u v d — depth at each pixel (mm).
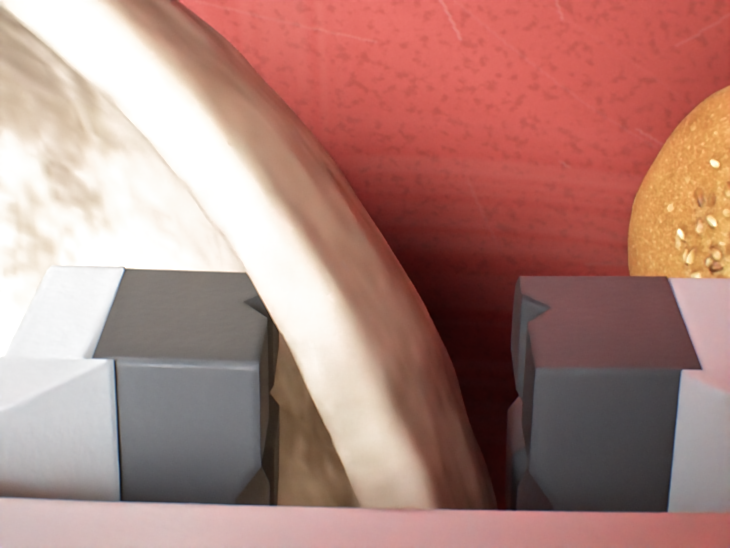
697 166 226
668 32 237
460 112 253
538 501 103
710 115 228
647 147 250
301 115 260
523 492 106
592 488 100
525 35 242
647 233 236
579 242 264
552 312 105
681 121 235
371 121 258
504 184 260
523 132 253
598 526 64
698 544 62
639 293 108
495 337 281
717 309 105
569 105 248
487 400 291
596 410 98
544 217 263
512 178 259
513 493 113
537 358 99
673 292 109
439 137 257
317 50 252
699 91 242
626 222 260
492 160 258
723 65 238
